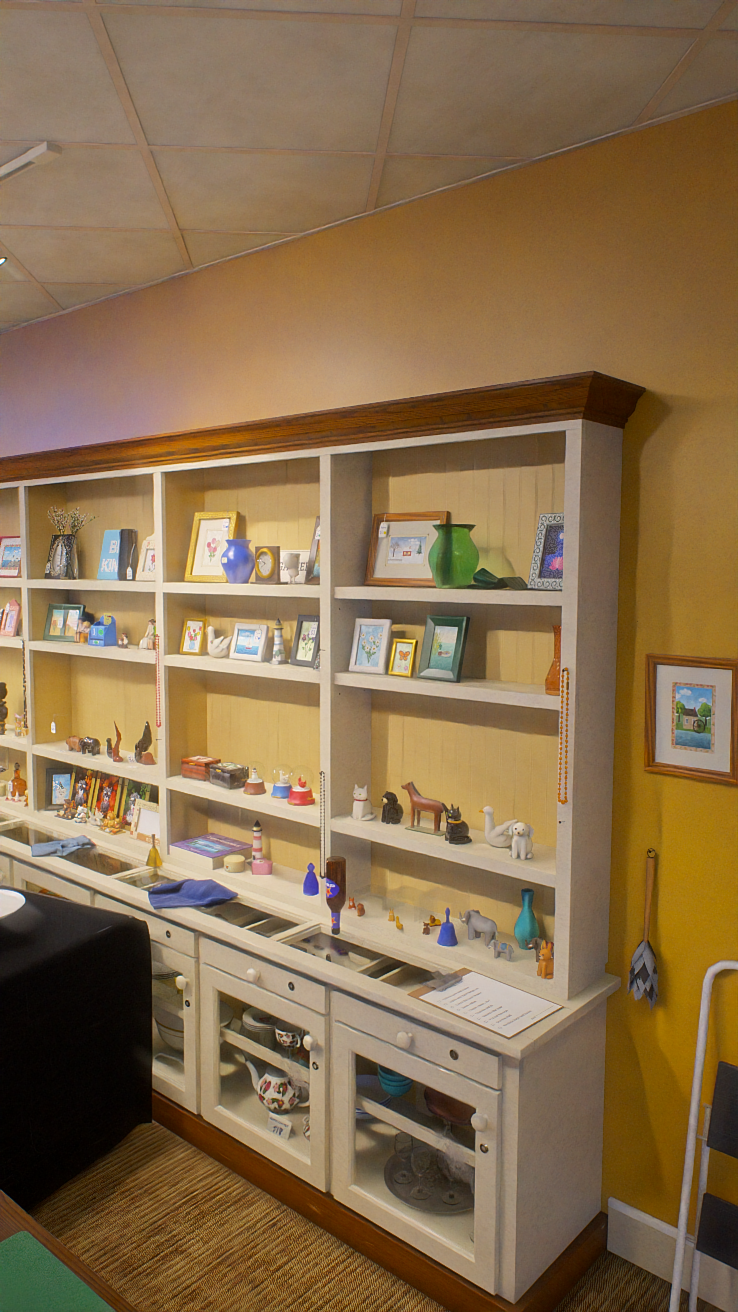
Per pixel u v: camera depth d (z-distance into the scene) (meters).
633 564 2.390
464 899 2.800
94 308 3.861
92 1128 2.857
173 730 3.426
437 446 2.754
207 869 3.275
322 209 2.837
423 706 2.853
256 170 2.559
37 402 4.196
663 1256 2.451
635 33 1.889
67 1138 2.768
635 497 2.375
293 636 3.204
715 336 2.217
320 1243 2.581
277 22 1.861
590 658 2.331
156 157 2.479
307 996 2.623
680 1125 2.408
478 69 2.034
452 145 2.402
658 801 2.389
